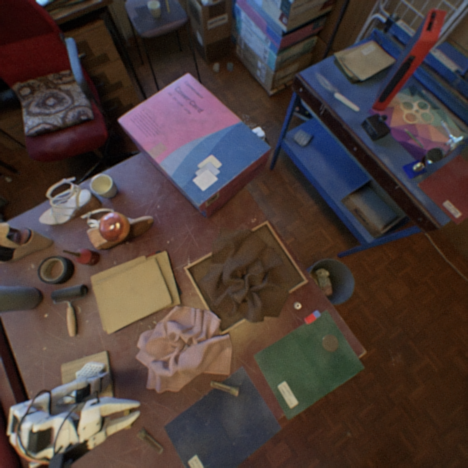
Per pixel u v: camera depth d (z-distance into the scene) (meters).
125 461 0.594
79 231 0.761
